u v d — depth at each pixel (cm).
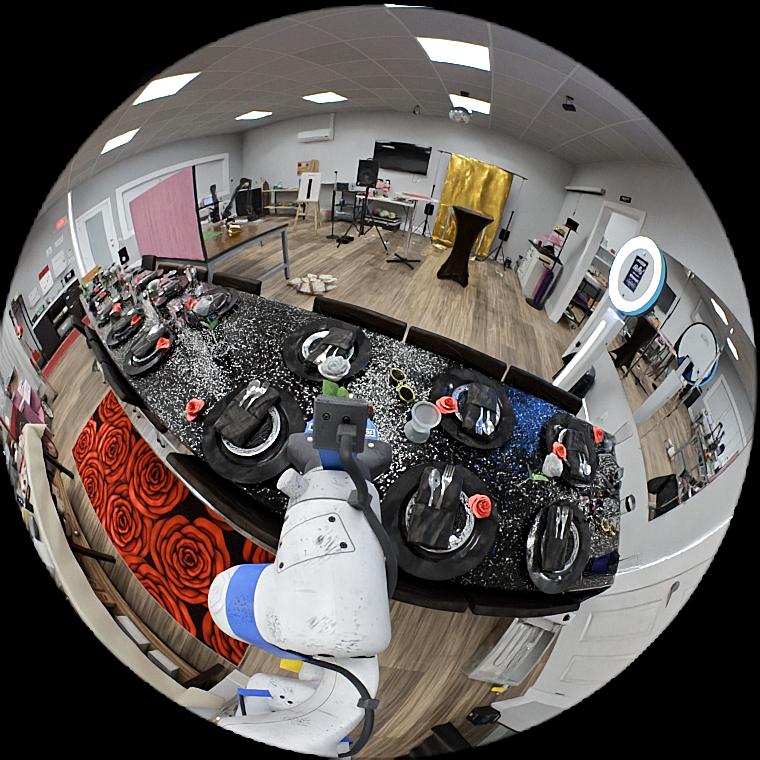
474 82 80.7
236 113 169.0
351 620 7.4
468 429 70.0
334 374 55.9
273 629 6.4
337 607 7.9
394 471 62.2
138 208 110.6
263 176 443.9
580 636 37.8
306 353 83.4
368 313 99.5
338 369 55.1
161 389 65.8
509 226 373.1
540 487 61.5
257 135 336.9
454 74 74.8
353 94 173.3
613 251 267.4
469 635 70.7
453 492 55.8
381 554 12.9
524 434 74.5
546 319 299.6
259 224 208.6
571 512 51.1
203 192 372.6
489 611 34.4
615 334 99.0
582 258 215.2
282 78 86.8
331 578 9.4
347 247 351.8
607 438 76.9
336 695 5.8
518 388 92.1
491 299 299.3
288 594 8.3
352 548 11.6
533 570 42.4
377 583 10.3
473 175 301.6
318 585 8.8
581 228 215.8
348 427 14.9
